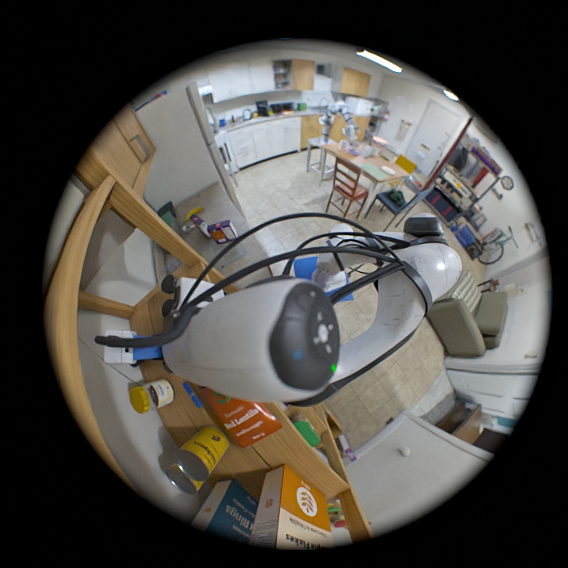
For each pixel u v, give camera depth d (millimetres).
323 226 1909
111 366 197
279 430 269
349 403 1266
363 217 1984
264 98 1484
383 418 1191
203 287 168
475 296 1152
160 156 521
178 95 247
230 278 125
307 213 125
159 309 352
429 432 728
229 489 169
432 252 175
